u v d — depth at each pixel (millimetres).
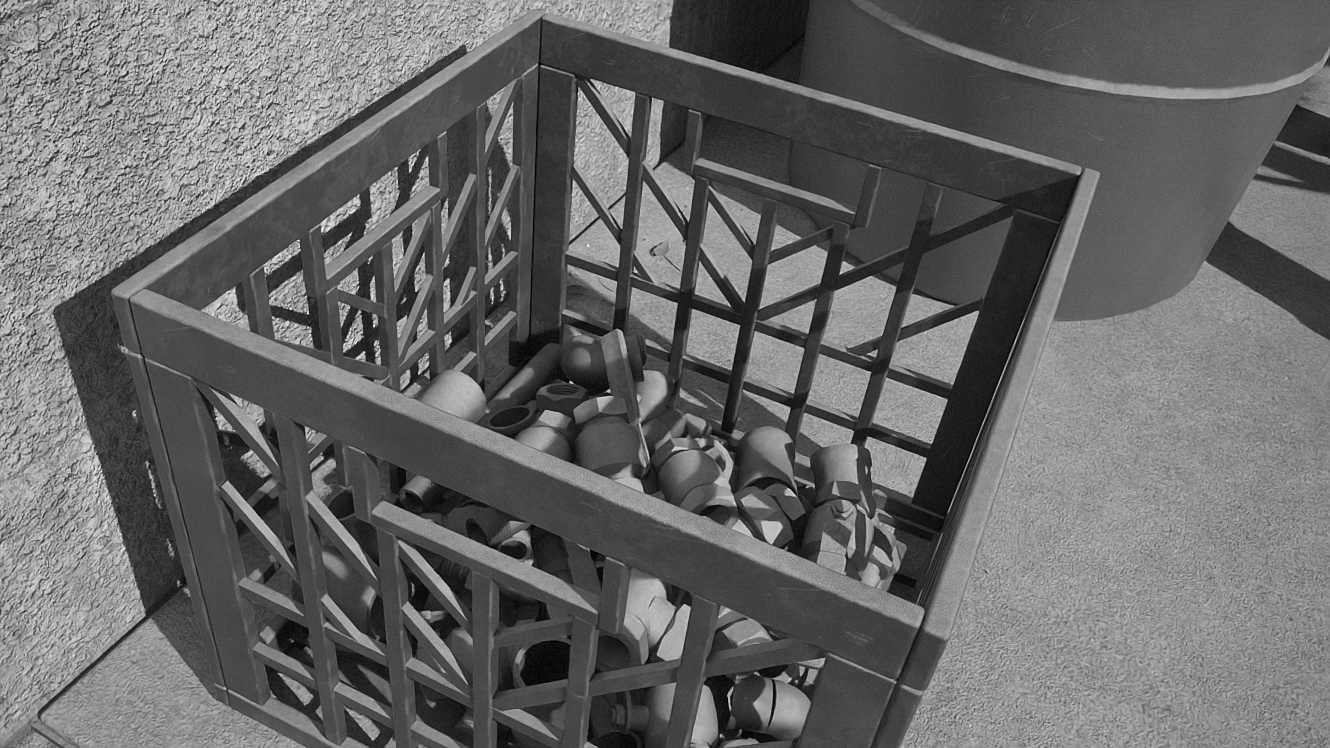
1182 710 670
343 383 406
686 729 434
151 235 552
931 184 614
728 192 1069
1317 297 1023
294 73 599
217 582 534
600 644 548
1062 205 588
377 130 547
